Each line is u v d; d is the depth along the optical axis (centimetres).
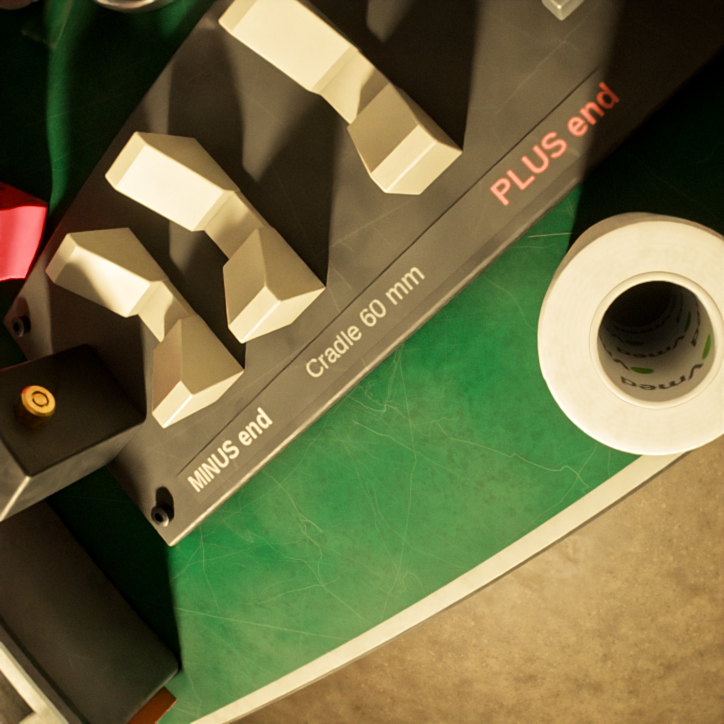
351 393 21.4
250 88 18.8
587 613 104.2
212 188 18.7
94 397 22.1
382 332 19.1
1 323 27.3
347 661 24.8
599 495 19.2
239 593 25.6
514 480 20.0
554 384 11.4
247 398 21.6
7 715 27.7
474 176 17.0
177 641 28.0
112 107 22.3
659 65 14.4
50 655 23.6
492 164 16.8
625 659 103.4
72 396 21.4
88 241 19.5
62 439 19.9
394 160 14.7
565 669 108.3
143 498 24.7
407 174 14.9
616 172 16.6
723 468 89.9
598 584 102.2
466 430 20.2
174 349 19.9
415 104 16.6
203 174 18.5
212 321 21.4
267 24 15.4
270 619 25.3
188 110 19.8
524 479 19.8
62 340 24.3
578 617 105.0
